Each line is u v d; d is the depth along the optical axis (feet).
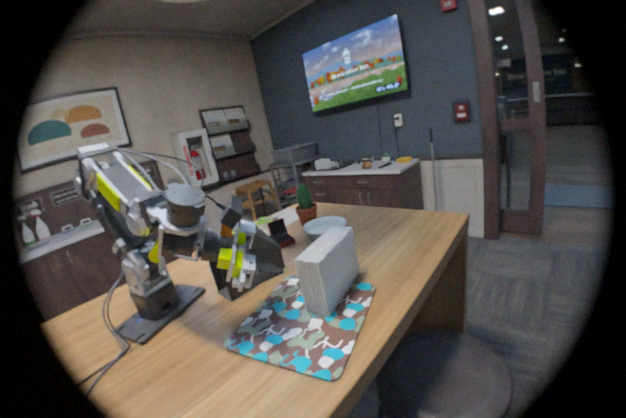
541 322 4.350
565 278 5.212
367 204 8.555
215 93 10.857
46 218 6.772
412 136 8.431
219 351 1.533
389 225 2.877
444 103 7.460
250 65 12.035
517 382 3.420
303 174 9.982
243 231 1.729
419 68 7.594
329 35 9.192
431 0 6.700
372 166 8.582
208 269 2.661
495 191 7.204
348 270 1.890
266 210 13.084
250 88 12.111
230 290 2.021
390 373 2.068
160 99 9.257
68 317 2.095
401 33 7.574
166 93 9.399
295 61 10.595
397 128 8.682
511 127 6.882
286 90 11.436
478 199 7.620
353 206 3.742
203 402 1.193
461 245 2.779
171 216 1.347
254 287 2.181
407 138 8.564
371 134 9.392
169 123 9.564
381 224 2.944
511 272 5.990
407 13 7.250
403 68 7.510
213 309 1.973
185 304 2.038
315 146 10.904
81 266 6.189
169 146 9.618
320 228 3.128
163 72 9.249
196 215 1.351
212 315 1.901
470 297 5.559
